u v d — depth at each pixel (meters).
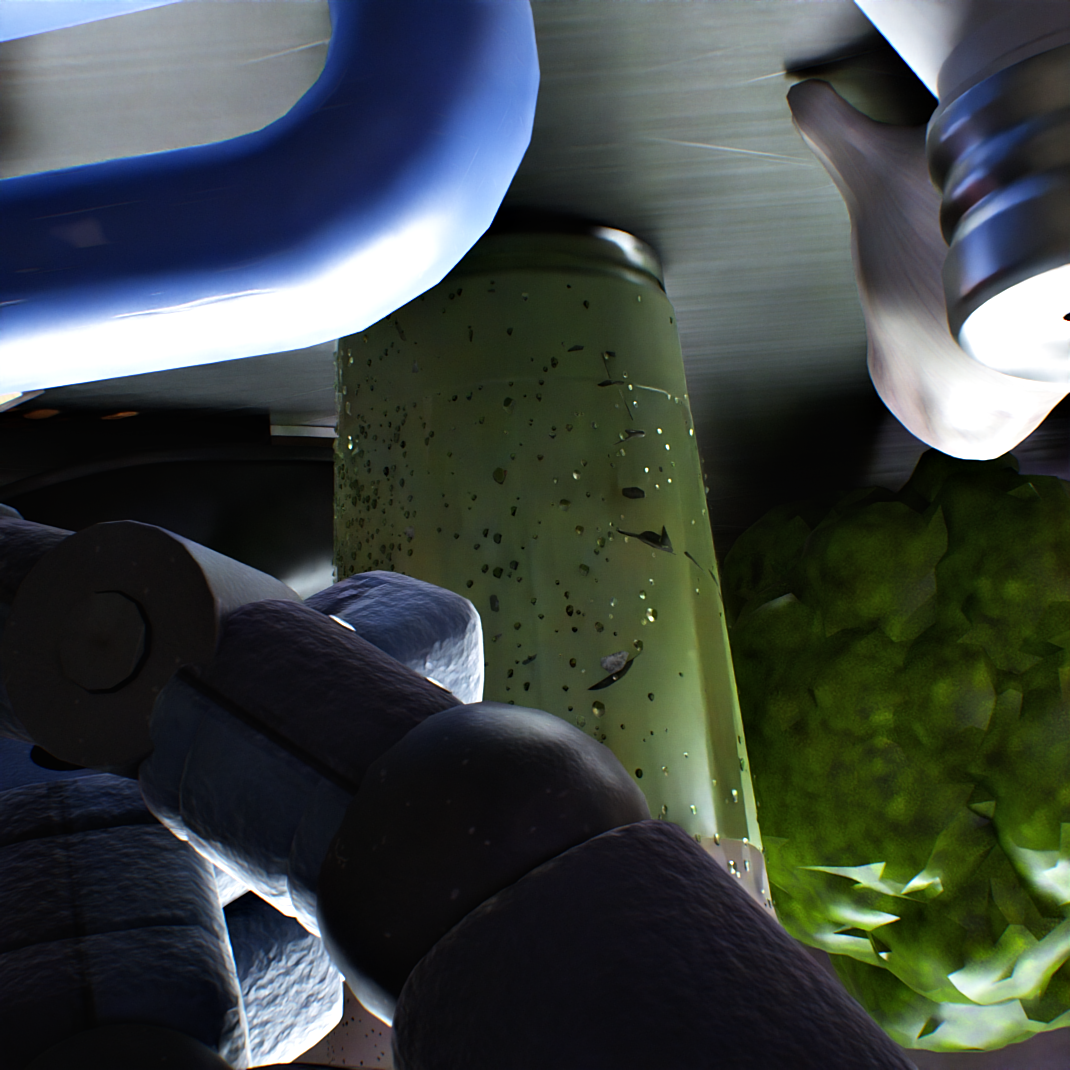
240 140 0.221
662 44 0.369
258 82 0.370
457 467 0.421
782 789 0.573
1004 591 0.554
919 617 0.566
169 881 0.174
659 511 0.426
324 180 0.216
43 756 0.202
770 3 0.358
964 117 0.202
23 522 0.181
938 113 0.207
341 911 0.157
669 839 0.156
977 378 0.378
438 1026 0.150
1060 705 0.550
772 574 0.607
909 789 0.560
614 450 0.424
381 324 0.436
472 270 0.431
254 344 0.231
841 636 0.572
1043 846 0.551
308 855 0.160
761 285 0.478
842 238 0.456
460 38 0.218
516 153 0.231
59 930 0.169
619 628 0.413
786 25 0.365
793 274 0.473
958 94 0.203
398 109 0.216
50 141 0.385
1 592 0.174
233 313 0.223
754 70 0.380
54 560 0.172
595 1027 0.144
